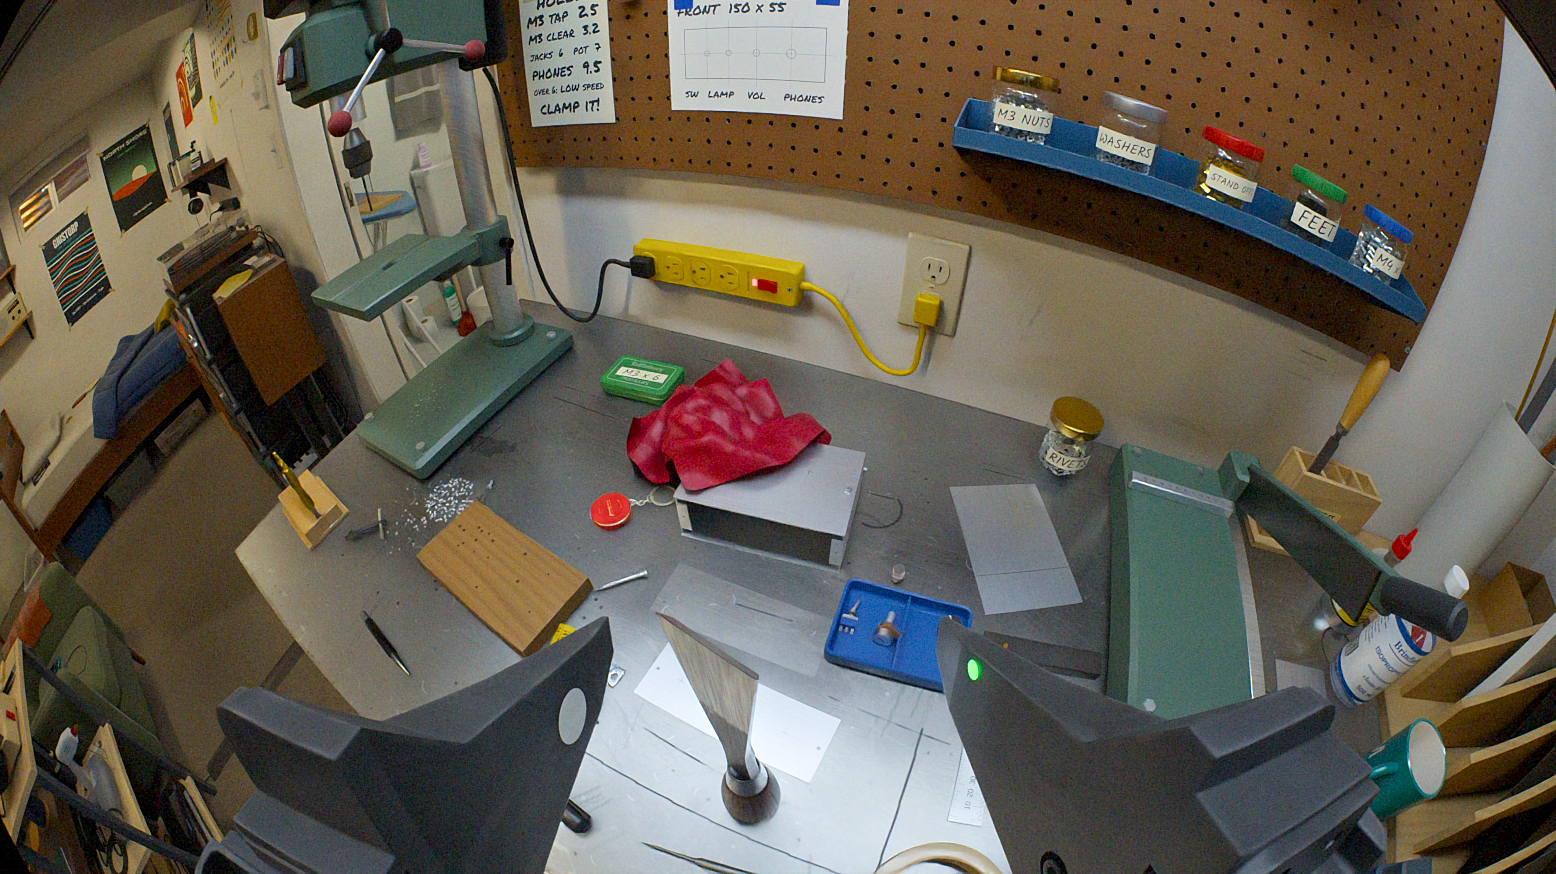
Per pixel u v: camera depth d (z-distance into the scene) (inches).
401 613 15.96
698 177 23.95
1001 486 21.70
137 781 16.74
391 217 56.23
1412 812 7.55
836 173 20.63
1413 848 6.33
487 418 23.75
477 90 23.92
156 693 30.50
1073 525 20.22
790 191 22.84
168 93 40.19
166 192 59.69
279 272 40.07
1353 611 9.21
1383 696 12.06
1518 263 7.46
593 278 30.49
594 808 12.13
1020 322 22.57
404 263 18.79
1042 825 2.71
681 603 17.49
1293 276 14.86
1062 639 16.45
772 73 18.66
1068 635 16.55
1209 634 14.02
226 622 42.51
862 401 25.72
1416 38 6.21
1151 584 15.70
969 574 18.58
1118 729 2.54
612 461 22.33
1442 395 13.35
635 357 26.62
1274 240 12.00
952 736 14.16
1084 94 14.95
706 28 18.12
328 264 44.71
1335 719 12.08
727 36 18.13
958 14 14.86
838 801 12.76
